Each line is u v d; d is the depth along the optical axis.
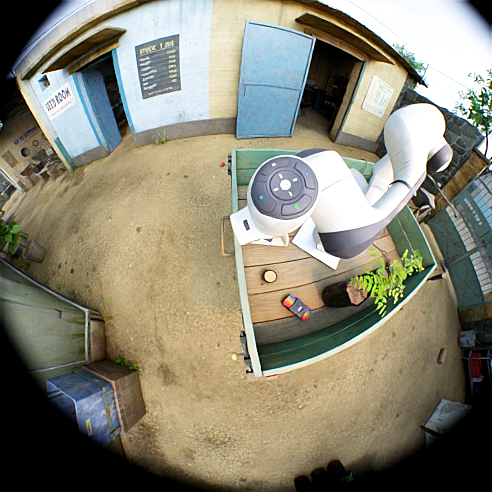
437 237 1.507
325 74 3.997
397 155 0.180
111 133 1.797
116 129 1.943
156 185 1.557
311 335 0.422
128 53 0.662
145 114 1.649
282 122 2.359
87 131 1.194
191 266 1.094
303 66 1.510
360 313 0.468
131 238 1.094
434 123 0.113
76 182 1.313
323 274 0.634
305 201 0.140
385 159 0.354
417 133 0.132
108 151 1.852
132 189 1.463
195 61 1.249
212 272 1.098
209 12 0.632
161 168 1.759
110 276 0.788
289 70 1.550
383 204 0.175
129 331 0.568
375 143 2.976
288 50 1.254
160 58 0.993
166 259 1.076
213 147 2.169
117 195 1.358
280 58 1.357
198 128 2.232
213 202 1.522
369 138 2.865
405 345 0.626
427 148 0.133
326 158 0.184
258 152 0.733
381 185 0.366
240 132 2.294
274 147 2.352
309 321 0.492
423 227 1.811
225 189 1.653
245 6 0.646
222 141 2.307
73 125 0.880
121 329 0.545
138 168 1.717
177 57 1.093
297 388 0.529
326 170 0.168
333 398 0.420
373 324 0.284
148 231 1.190
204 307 0.907
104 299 0.629
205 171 1.801
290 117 2.307
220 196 1.580
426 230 1.776
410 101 1.618
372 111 2.218
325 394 0.462
